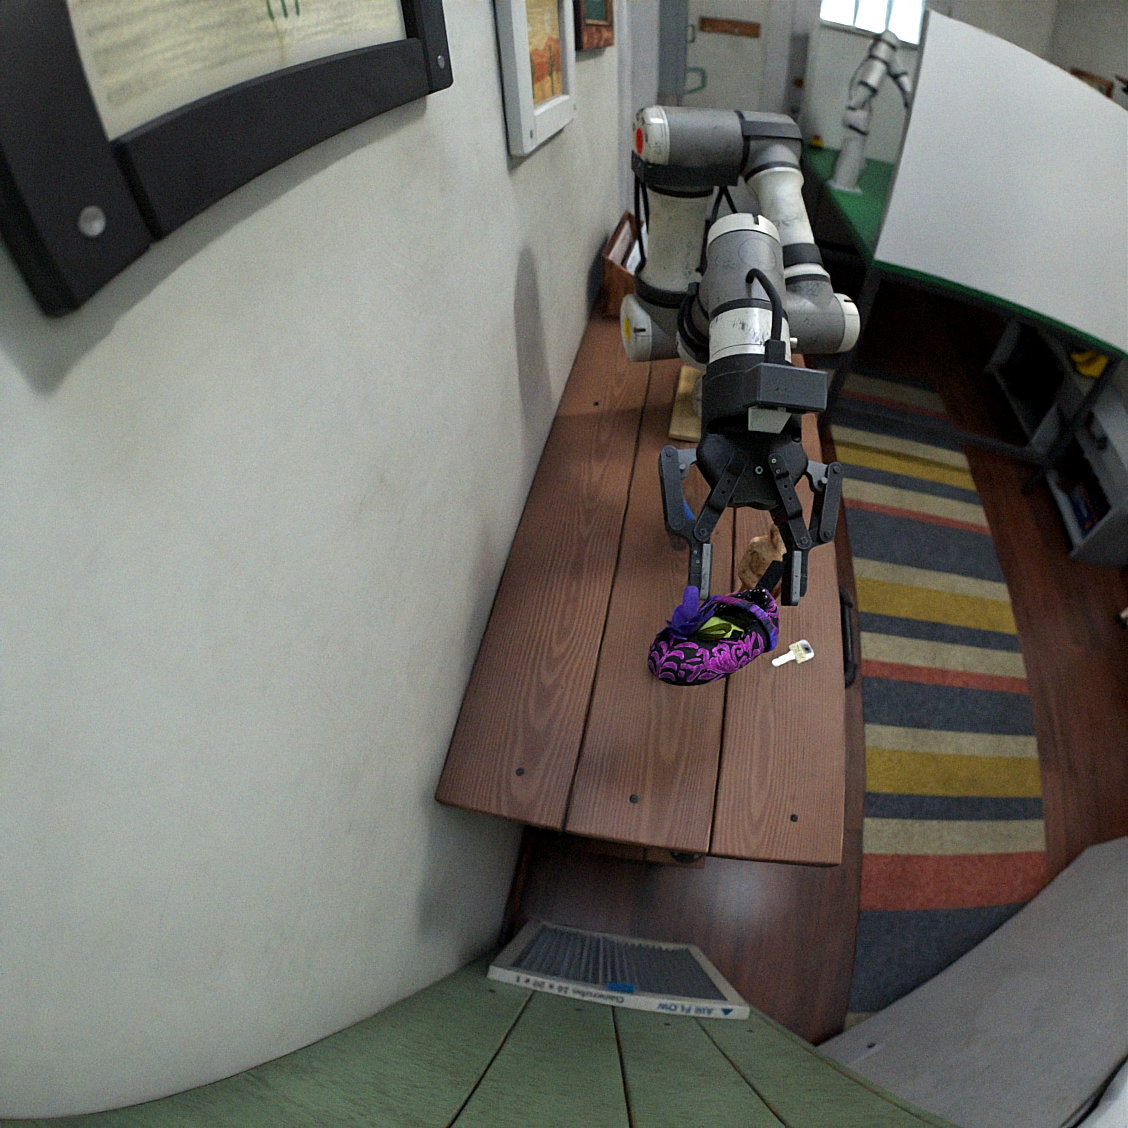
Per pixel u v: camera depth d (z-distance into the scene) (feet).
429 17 0.634
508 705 1.769
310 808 0.900
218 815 0.642
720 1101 0.931
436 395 1.236
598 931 3.448
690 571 1.163
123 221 0.314
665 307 1.865
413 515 1.226
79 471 0.391
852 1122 0.718
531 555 2.111
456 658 1.678
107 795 0.442
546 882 3.684
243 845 0.697
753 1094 0.972
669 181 1.433
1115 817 3.195
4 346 0.272
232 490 0.633
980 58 2.046
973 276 3.672
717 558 2.058
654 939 3.384
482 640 1.915
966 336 7.828
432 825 1.615
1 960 0.239
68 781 0.388
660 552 2.088
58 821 0.366
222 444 0.598
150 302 0.428
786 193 1.371
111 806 0.446
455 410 1.369
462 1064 0.994
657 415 2.548
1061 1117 0.643
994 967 2.350
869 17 5.064
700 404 2.421
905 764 3.932
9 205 0.199
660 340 1.986
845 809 3.800
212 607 0.623
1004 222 3.115
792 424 1.096
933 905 3.208
